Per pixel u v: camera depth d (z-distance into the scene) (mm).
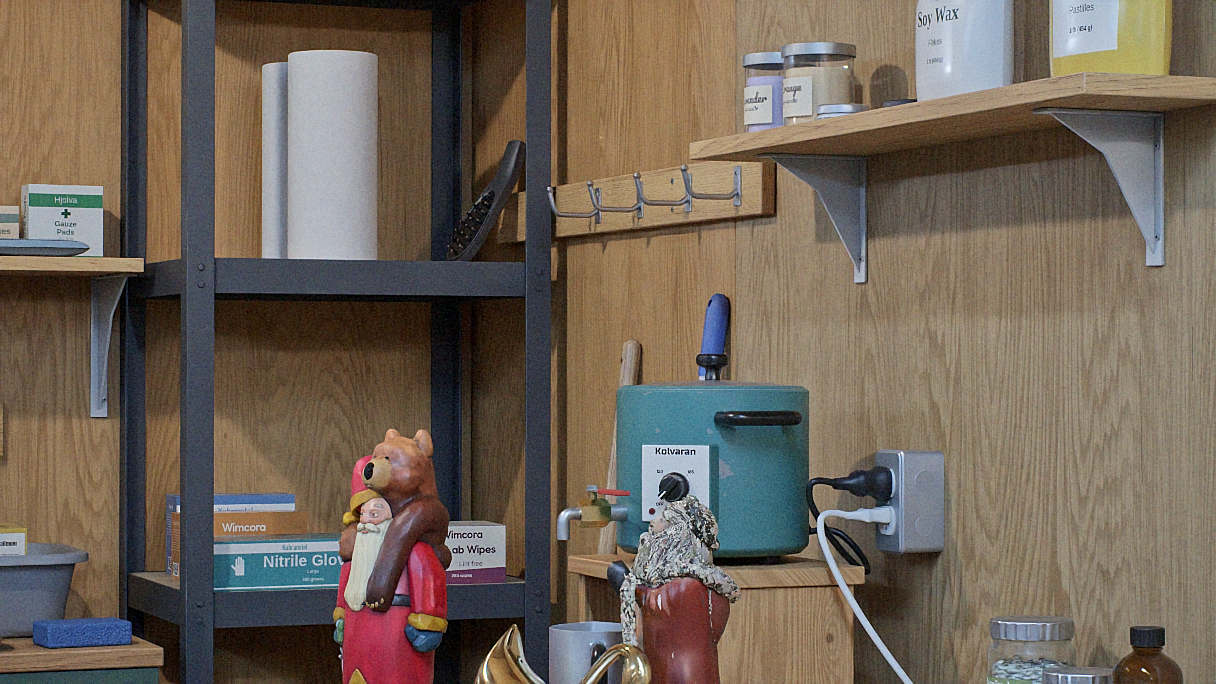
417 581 2729
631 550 2816
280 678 3991
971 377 2735
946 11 2584
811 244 3065
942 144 2787
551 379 3806
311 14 4020
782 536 2787
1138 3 2315
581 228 3649
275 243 3796
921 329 2830
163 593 3667
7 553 3617
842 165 2942
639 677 2419
